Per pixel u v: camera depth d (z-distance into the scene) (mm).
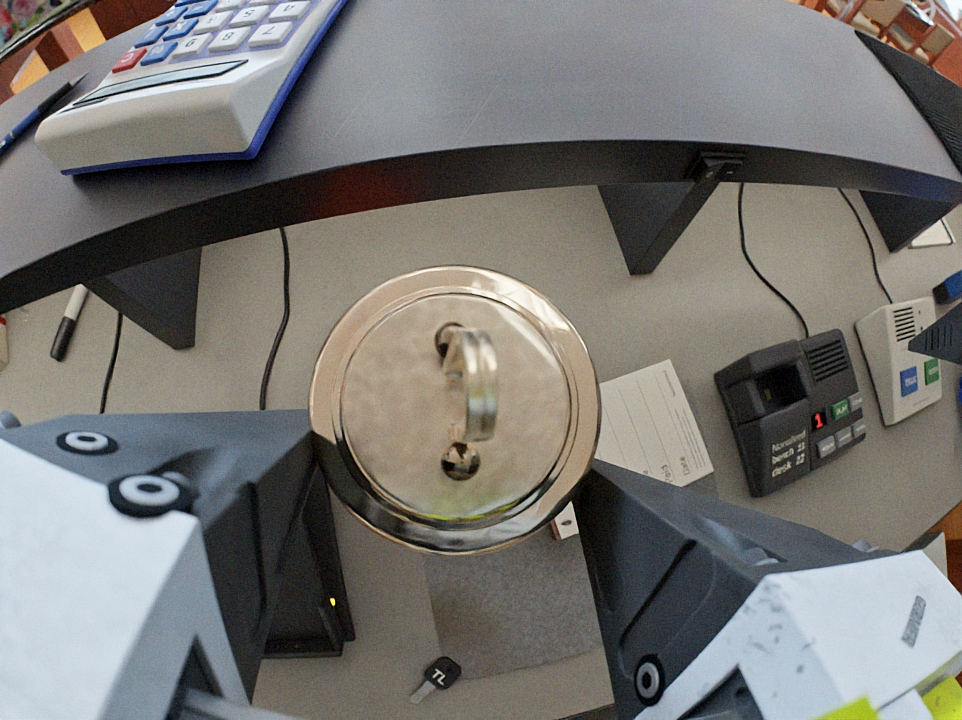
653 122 203
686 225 345
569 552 340
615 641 64
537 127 195
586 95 206
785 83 235
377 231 425
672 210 325
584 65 215
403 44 214
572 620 322
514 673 309
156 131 154
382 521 73
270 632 288
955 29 2035
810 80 244
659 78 217
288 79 189
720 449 376
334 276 407
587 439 78
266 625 54
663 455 352
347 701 291
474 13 228
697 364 400
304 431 73
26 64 1903
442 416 75
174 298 345
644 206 367
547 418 76
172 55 179
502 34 221
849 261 460
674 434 358
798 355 339
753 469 350
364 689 296
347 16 224
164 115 146
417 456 73
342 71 204
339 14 225
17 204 174
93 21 2020
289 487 64
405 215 432
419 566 334
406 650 311
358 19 223
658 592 58
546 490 75
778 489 344
